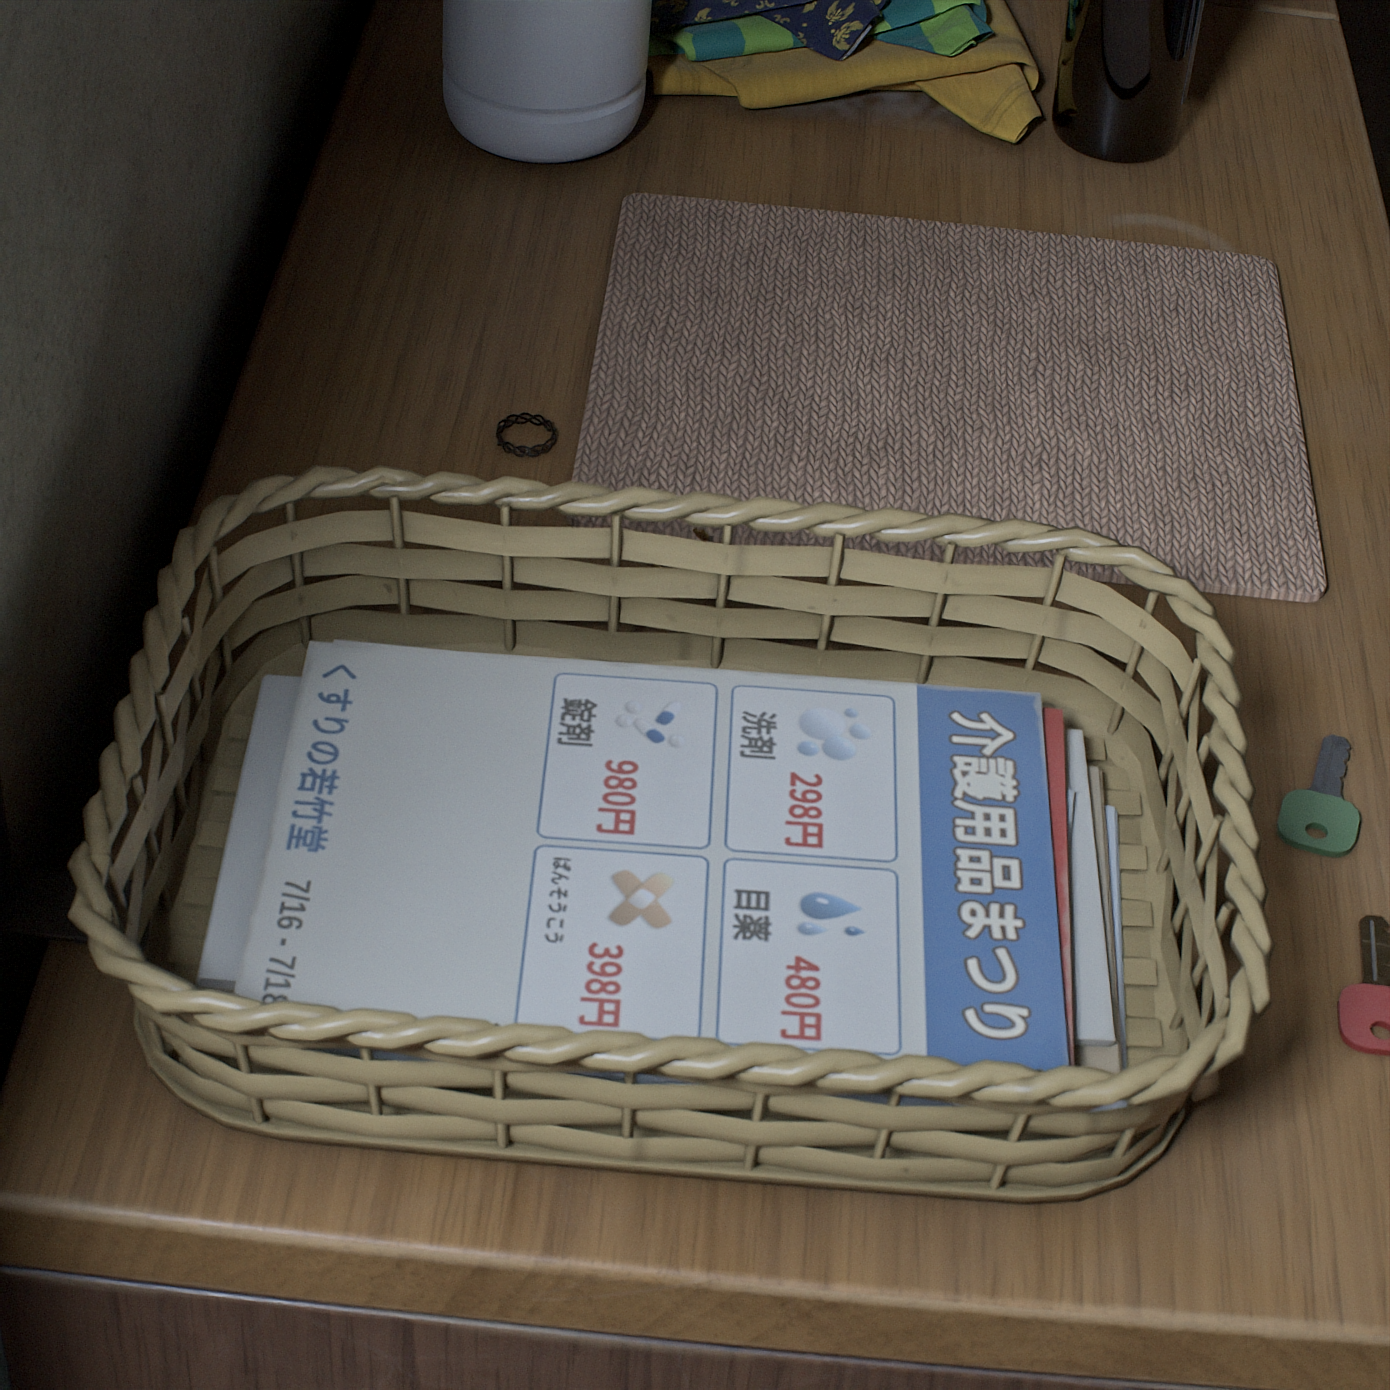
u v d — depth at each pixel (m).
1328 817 0.881
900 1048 0.771
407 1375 0.775
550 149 1.133
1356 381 1.070
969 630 0.898
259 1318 0.763
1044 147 1.186
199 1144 0.758
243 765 0.853
